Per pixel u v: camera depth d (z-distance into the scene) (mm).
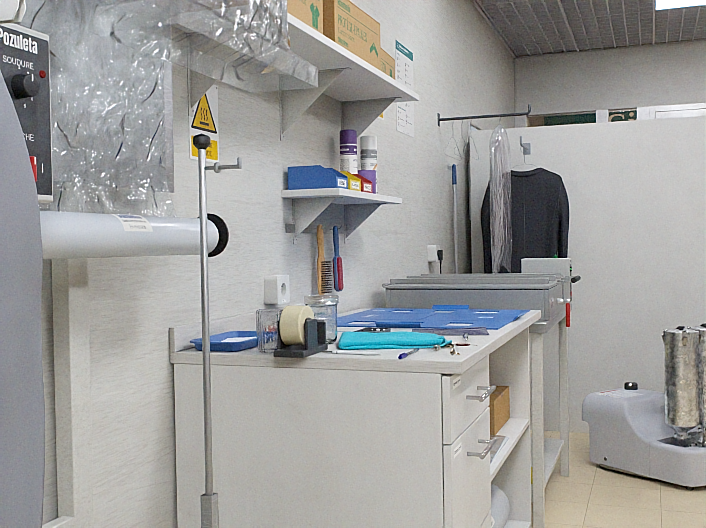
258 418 1911
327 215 2977
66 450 1573
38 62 1147
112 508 1777
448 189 4765
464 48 5216
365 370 1819
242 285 2353
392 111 3742
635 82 6781
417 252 4119
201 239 1487
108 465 1766
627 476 3996
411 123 4031
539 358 3074
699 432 3991
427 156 4323
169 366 1993
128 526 1831
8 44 1094
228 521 1945
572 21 6005
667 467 3805
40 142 1149
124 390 1822
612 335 4844
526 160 4989
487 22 5956
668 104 6699
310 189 2567
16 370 696
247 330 2340
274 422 1897
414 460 1785
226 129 2273
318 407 1859
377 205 3101
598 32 6320
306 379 1867
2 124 665
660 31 6361
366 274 3378
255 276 2430
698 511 3464
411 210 4023
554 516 3433
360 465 1828
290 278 2666
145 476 1894
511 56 6996
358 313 2967
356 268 3264
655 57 6723
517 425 2914
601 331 4865
